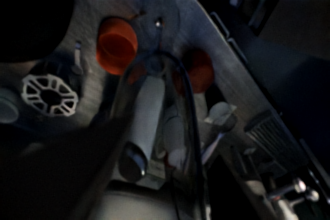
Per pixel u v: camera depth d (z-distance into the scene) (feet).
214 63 1.564
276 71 5.956
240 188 0.184
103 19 1.177
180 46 1.400
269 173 3.337
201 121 2.108
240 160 2.462
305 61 5.859
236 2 4.188
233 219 0.181
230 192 0.196
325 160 12.622
